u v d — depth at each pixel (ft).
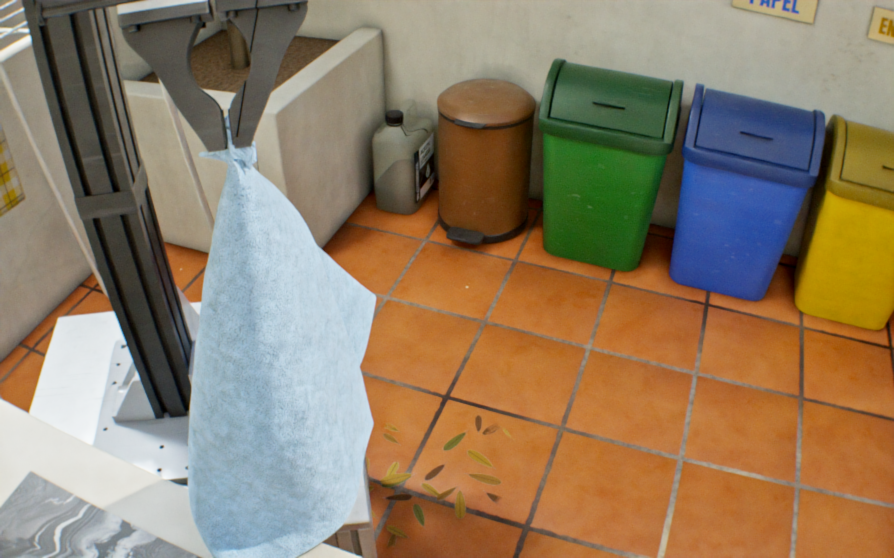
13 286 5.244
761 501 4.303
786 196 5.090
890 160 4.729
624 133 5.302
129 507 1.627
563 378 5.185
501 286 5.990
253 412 1.364
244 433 1.385
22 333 5.430
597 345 5.443
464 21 6.144
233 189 1.151
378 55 6.516
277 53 1.093
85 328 3.300
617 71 5.491
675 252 5.856
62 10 1.008
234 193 1.153
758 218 5.302
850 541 4.008
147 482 1.688
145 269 2.386
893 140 4.780
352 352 1.635
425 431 4.820
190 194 5.957
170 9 1.002
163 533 1.576
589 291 5.930
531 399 5.035
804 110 5.072
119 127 2.117
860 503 4.223
